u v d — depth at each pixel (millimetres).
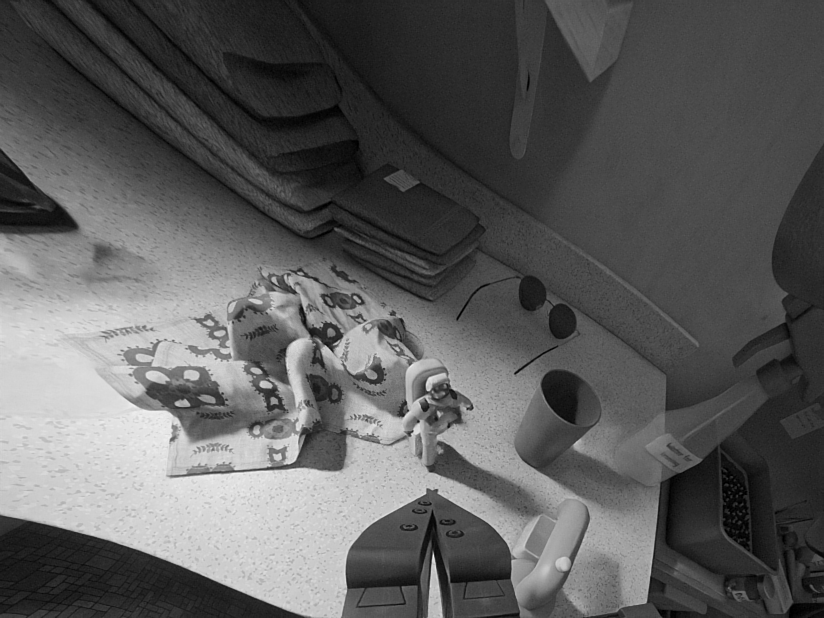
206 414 188
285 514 202
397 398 248
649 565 339
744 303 336
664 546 515
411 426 188
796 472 576
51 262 175
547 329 377
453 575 72
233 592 777
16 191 169
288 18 208
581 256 344
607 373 404
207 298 208
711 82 211
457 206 290
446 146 279
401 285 291
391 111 262
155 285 194
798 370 174
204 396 169
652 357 457
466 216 290
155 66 198
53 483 147
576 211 306
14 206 174
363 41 245
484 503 272
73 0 191
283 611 828
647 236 308
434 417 189
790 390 420
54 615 600
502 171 287
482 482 276
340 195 223
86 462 155
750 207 254
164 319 191
